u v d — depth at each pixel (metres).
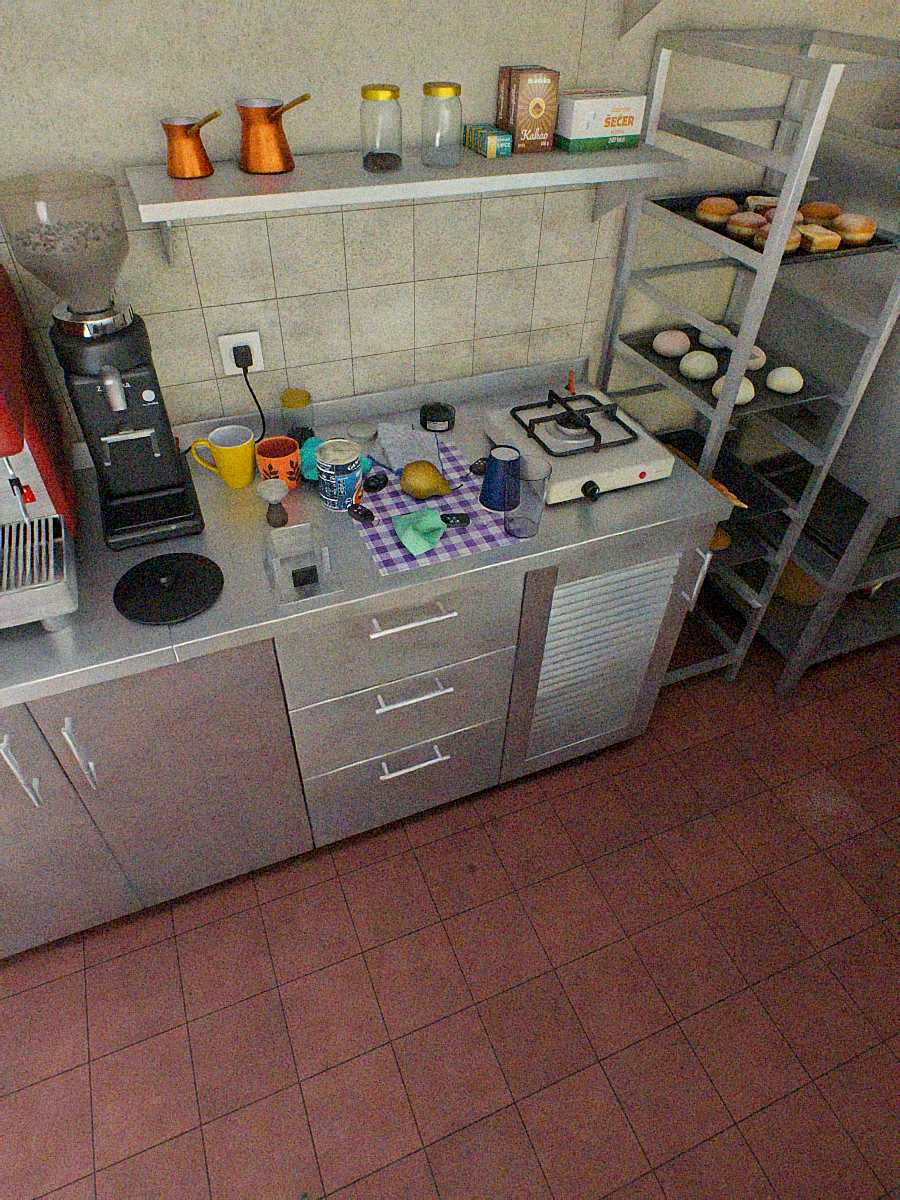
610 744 2.020
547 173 1.286
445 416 1.688
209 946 1.701
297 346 1.564
